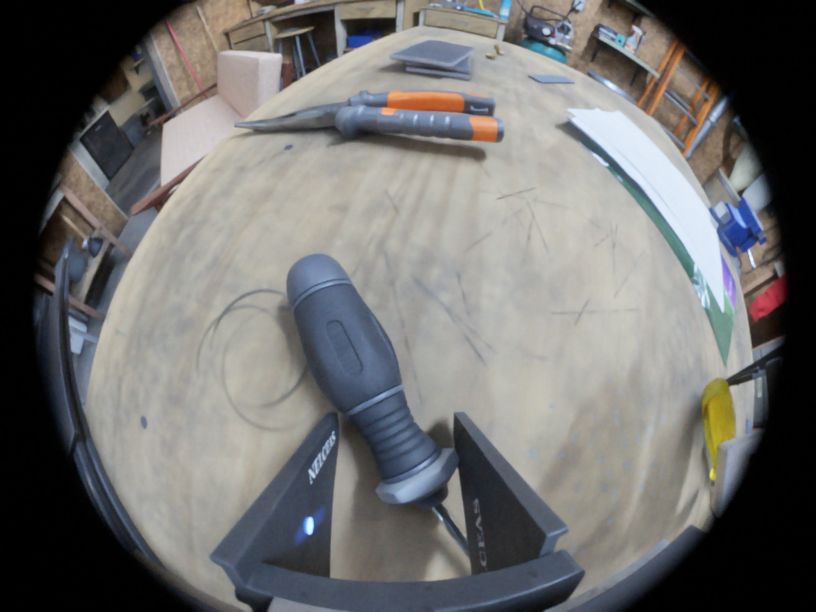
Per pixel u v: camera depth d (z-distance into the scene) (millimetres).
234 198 147
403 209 146
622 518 79
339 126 163
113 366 94
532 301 128
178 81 905
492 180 161
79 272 611
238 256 129
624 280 139
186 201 147
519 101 225
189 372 103
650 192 187
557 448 100
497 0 895
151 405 91
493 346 118
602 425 104
